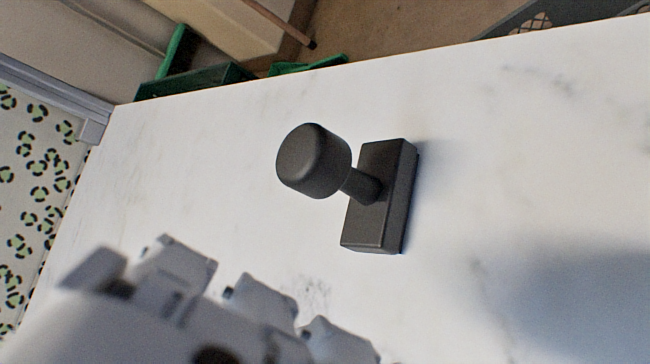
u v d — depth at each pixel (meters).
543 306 0.180
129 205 0.501
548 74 0.212
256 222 0.329
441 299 0.211
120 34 1.651
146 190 0.482
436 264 0.219
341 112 0.306
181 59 1.825
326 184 0.204
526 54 0.224
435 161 0.240
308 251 0.282
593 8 0.979
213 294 0.335
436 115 0.250
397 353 0.217
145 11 1.753
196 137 0.443
